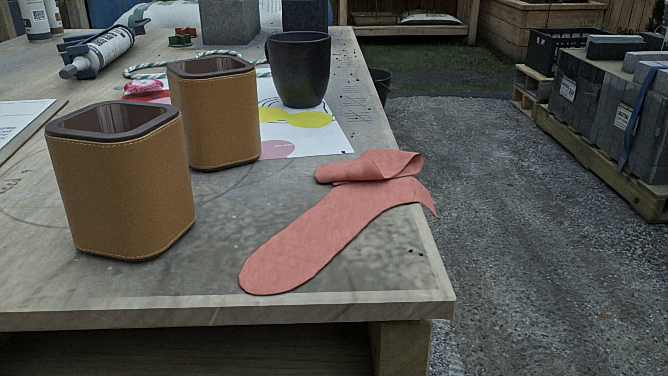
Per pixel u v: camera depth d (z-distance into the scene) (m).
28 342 0.481
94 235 0.373
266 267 0.370
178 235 0.400
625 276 1.623
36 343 0.480
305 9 1.091
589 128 2.341
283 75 0.681
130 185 0.349
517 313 1.468
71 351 0.471
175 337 0.486
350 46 1.104
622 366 1.287
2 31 1.296
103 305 0.338
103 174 0.345
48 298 0.345
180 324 0.344
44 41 1.168
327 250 0.389
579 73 2.427
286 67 0.673
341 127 0.644
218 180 0.508
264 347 0.474
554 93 2.688
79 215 0.368
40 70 0.925
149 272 0.370
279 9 1.518
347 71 0.905
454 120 2.978
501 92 3.475
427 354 0.388
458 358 1.314
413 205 0.459
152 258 0.381
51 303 0.340
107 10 1.975
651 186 1.917
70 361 0.460
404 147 2.606
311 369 0.450
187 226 0.412
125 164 0.342
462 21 5.275
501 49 4.543
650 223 1.924
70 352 0.470
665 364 1.292
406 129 2.846
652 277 1.620
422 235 0.414
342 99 0.753
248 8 1.130
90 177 0.349
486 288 1.572
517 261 1.700
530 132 2.798
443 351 1.339
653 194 1.881
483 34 5.028
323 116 0.681
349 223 0.426
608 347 1.346
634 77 2.028
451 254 1.739
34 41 1.160
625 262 1.694
